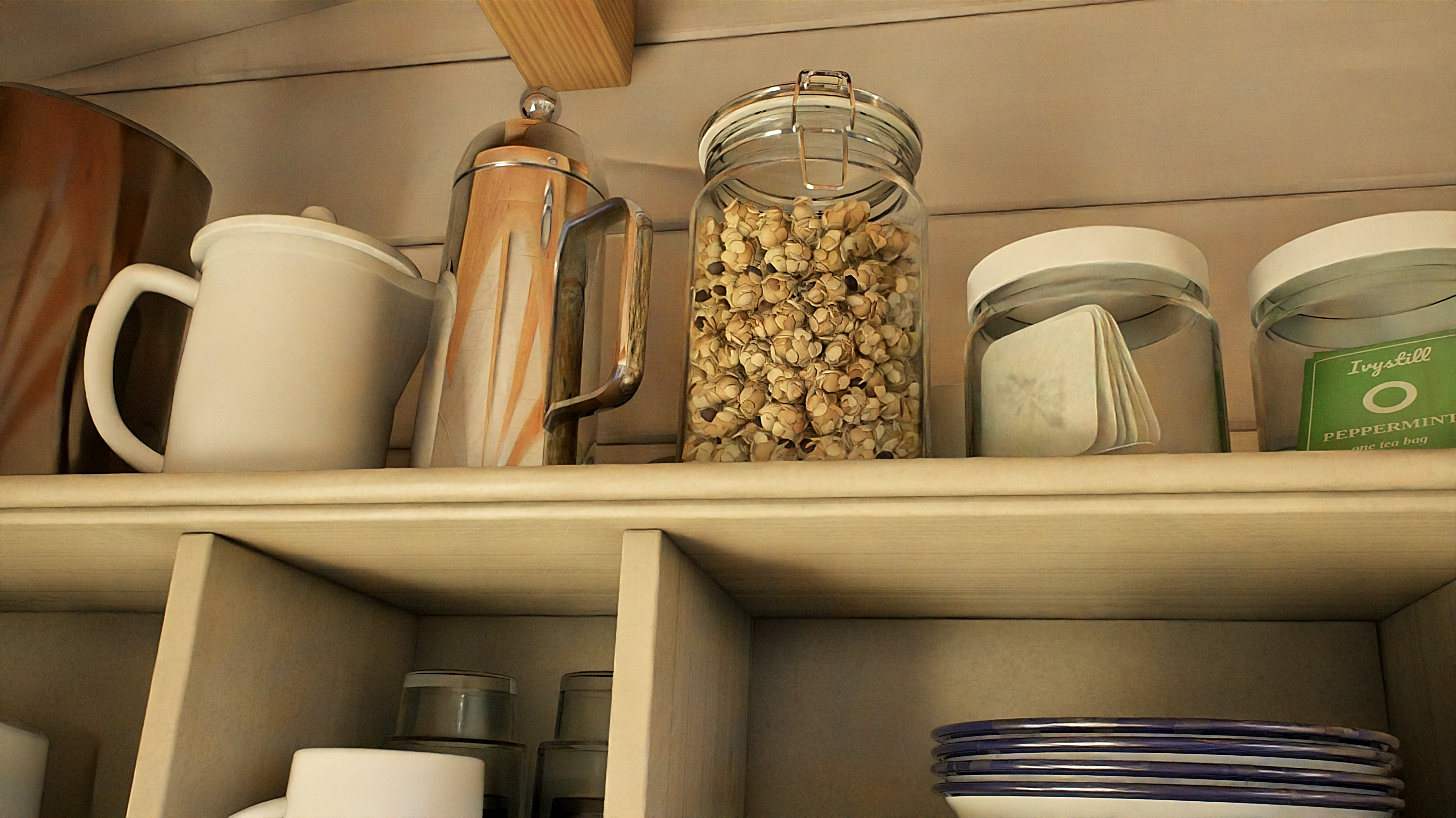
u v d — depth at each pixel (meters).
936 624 0.633
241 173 0.841
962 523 0.441
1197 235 0.689
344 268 0.560
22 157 0.600
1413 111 0.688
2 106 0.611
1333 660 0.590
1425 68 0.695
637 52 0.808
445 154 0.812
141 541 0.531
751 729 0.634
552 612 0.668
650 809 0.440
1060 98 0.735
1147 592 0.548
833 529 0.458
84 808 0.694
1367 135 0.689
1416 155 0.680
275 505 0.484
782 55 0.784
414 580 0.593
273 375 0.530
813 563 0.518
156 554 0.557
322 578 0.589
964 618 0.633
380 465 0.568
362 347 0.558
